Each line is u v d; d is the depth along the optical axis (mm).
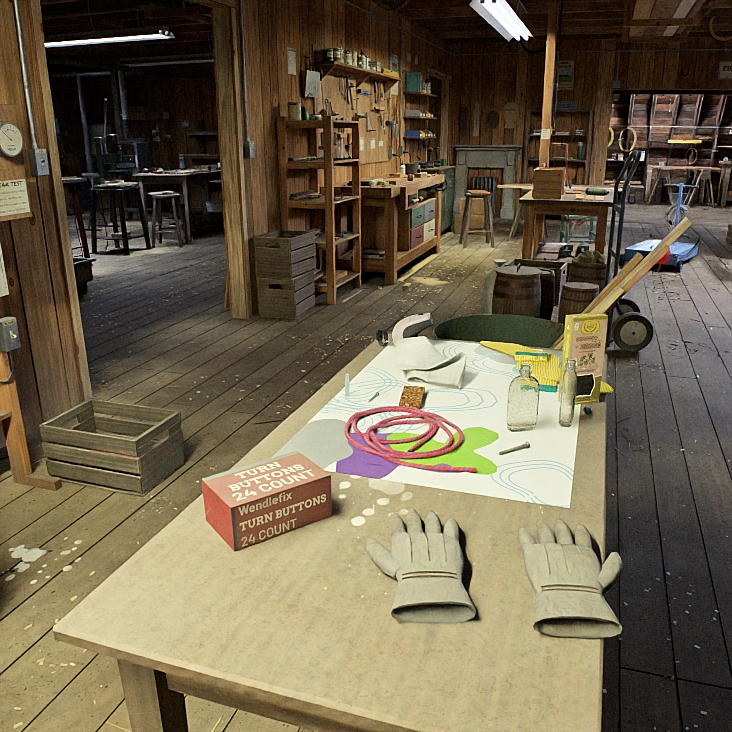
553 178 5818
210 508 978
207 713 1601
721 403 3444
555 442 1257
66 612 1941
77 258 5954
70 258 3231
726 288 6031
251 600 835
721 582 2062
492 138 10657
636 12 5805
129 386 3699
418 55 8643
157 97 12235
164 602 830
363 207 6733
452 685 704
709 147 13066
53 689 1665
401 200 5911
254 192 4928
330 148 5054
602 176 10324
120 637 771
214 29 4412
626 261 7265
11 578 2086
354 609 819
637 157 3983
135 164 10295
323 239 5533
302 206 5308
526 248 6035
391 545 912
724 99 12284
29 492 2600
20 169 2437
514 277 4319
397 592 817
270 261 4890
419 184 6604
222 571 891
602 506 1043
